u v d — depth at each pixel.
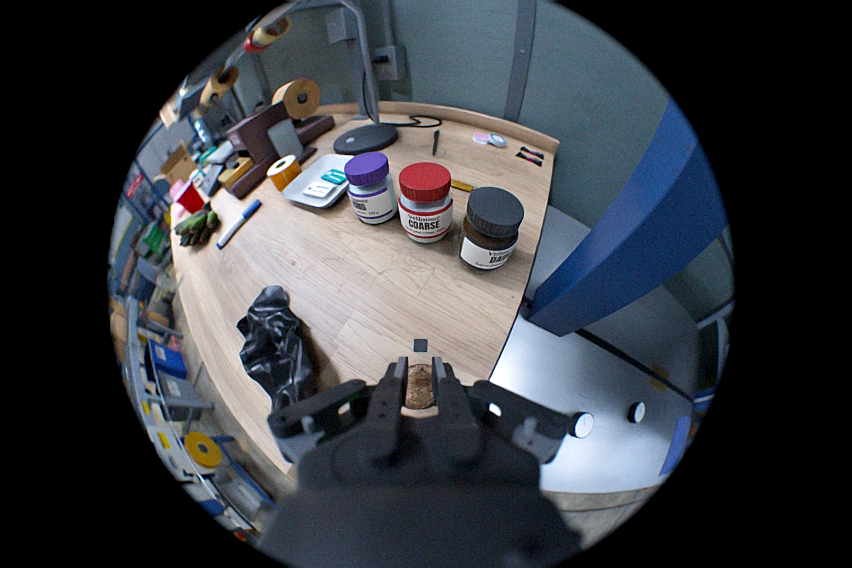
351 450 0.053
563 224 0.431
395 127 0.439
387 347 0.207
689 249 0.063
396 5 0.159
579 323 0.247
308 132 0.413
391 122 0.460
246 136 0.266
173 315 1.147
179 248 0.319
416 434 0.065
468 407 0.074
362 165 0.209
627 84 0.113
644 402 0.219
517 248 0.256
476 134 0.392
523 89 0.303
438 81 0.385
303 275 0.249
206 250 0.293
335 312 0.225
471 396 0.098
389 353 0.205
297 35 0.242
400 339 0.211
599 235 0.166
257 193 0.356
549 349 0.307
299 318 0.223
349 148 0.362
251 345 0.177
